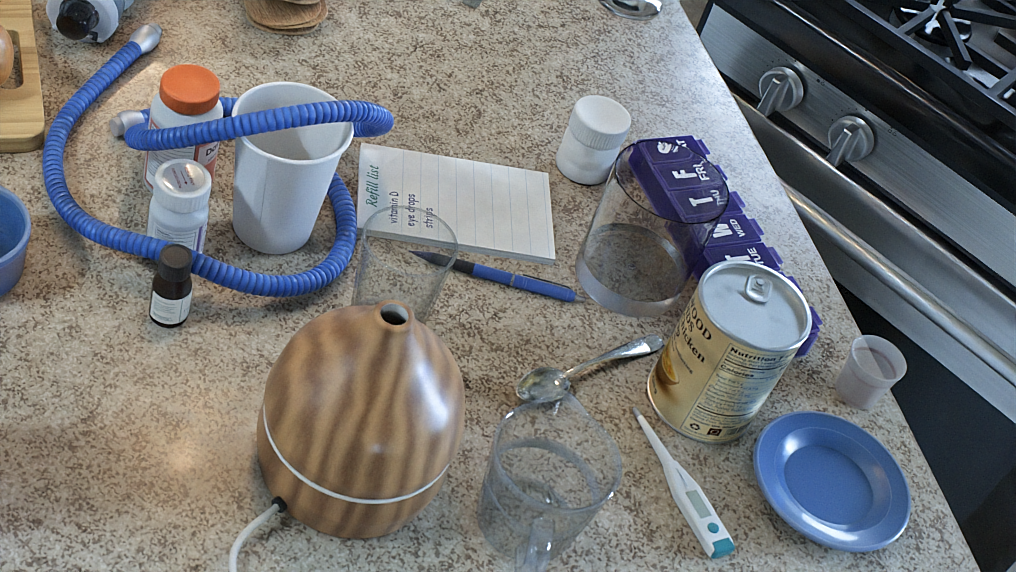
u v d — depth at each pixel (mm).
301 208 1027
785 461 948
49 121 1156
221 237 1076
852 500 927
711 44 1447
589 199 1141
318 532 890
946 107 1253
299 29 1269
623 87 1254
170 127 1017
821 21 1336
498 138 1187
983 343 1238
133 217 1084
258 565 869
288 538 885
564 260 1087
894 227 1327
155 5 1284
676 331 958
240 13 1285
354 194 1122
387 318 906
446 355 858
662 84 1263
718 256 1104
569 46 1292
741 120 1235
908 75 1297
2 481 900
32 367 970
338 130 1035
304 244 1077
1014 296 1249
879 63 1293
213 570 864
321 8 1270
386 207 1104
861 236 1364
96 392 958
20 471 906
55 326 998
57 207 1065
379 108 1025
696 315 923
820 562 896
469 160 1152
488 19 1312
